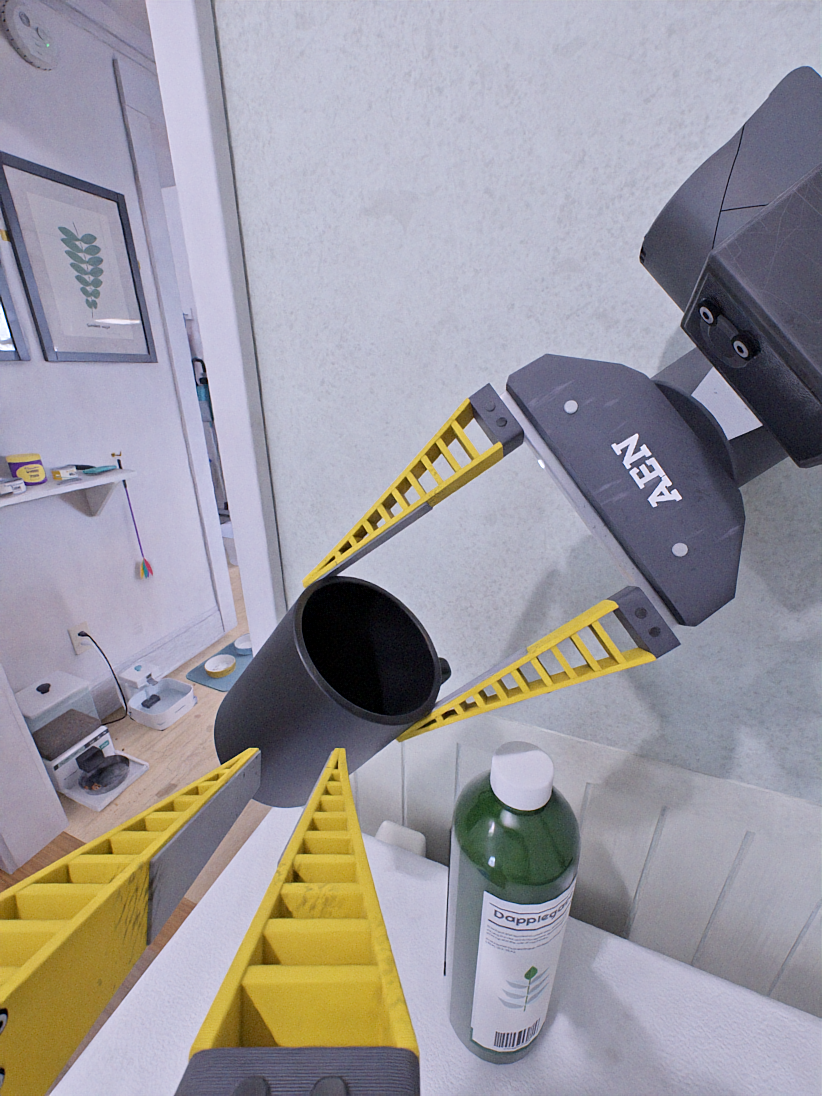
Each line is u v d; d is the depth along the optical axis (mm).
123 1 1444
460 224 294
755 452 177
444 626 413
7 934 78
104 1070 302
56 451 1519
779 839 361
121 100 1538
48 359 1441
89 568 1679
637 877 431
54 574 1571
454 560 385
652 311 272
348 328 347
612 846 429
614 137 251
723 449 178
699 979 347
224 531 3277
